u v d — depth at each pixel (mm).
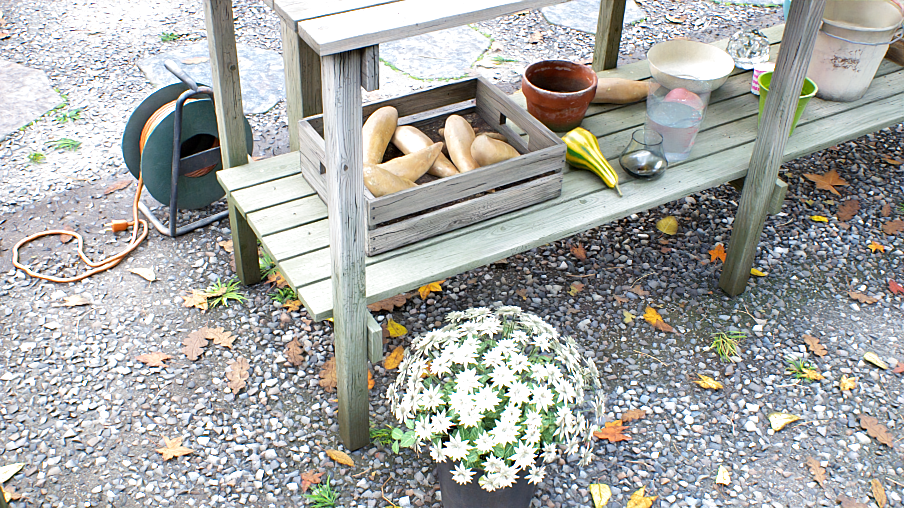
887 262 2245
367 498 1677
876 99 2216
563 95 1975
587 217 1818
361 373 1645
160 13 3143
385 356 1947
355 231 1464
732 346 1991
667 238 2289
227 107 1836
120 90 2750
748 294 2136
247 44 2999
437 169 1804
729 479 1724
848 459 1780
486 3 1344
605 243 2262
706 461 1760
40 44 2940
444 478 1580
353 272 1508
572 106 1995
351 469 1723
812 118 2136
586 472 1737
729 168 1966
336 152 1369
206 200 2260
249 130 2237
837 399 1895
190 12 3153
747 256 2061
